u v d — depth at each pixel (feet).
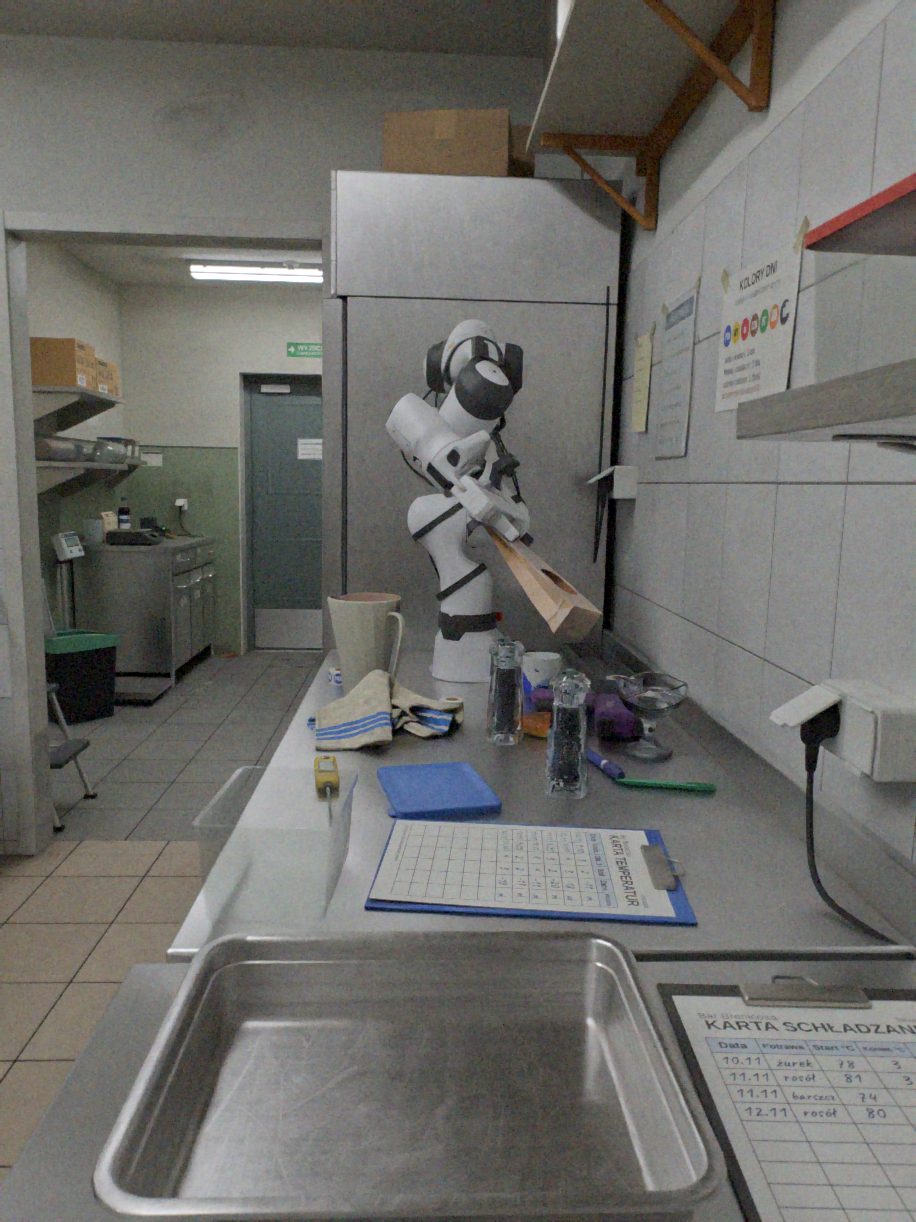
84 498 17.980
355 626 5.249
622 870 3.072
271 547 21.488
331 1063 2.035
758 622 4.169
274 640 21.825
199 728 14.923
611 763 4.110
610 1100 1.933
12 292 9.002
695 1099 1.637
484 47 8.682
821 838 3.248
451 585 5.932
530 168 7.540
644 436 6.354
